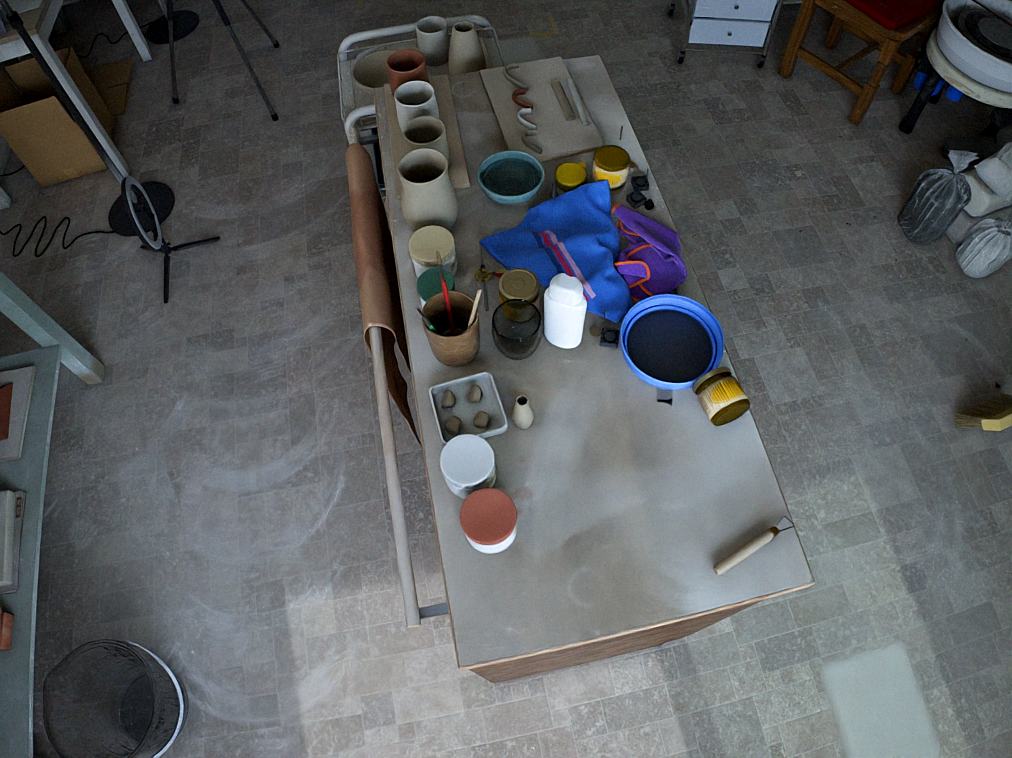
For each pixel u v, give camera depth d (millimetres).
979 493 1868
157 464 1954
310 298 2230
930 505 1857
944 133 2598
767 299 2202
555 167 1344
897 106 2673
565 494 1024
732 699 1631
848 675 1646
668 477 1034
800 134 2579
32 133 2302
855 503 1867
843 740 1571
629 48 2838
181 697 1515
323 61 2835
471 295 1199
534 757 1578
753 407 2017
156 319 2203
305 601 1765
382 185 1835
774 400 2027
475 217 1284
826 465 1924
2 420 1716
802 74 2761
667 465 1043
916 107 2477
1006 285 2227
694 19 2571
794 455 1942
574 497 1022
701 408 1088
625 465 1045
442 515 1011
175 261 2320
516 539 992
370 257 1288
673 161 2504
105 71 2847
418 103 1368
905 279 2239
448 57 1716
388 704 1641
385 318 1238
